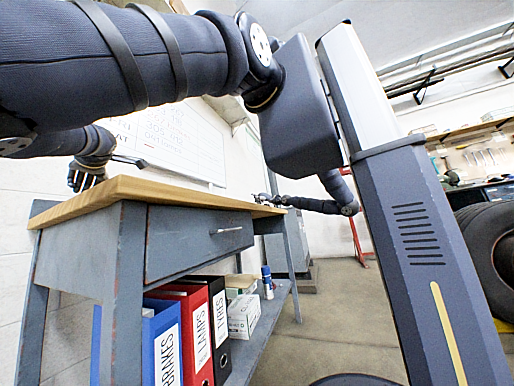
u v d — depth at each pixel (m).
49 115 0.098
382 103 0.265
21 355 0.325
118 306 0.198
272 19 4.132
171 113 1.048
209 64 0.179
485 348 0.153
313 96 0.261
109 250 0.222
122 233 0.223
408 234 0.209
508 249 0.713
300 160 0.348
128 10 0.121
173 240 0.300
